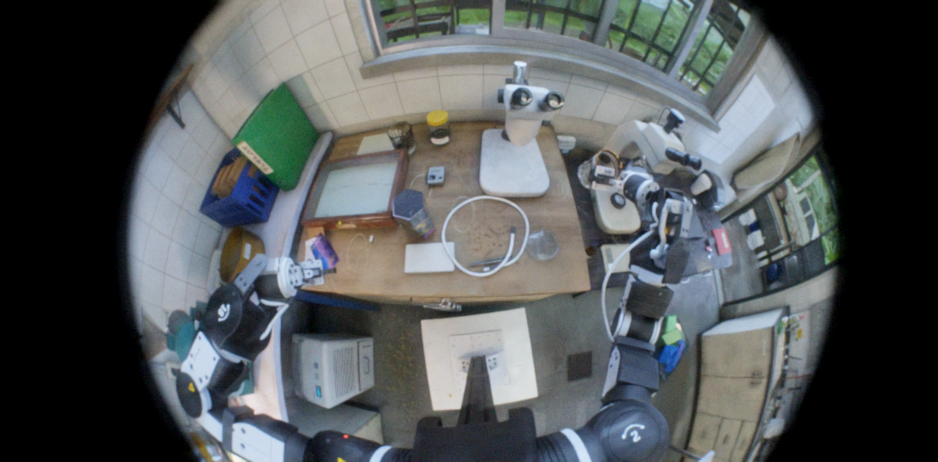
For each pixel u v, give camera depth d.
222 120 0.333
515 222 0.575
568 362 1.168
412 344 1.204
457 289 0.508
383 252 0.537
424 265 0.513
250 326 0.131
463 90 0.600
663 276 0.232
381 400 1.048
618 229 0.635
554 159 0.665
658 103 0.534
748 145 0.477
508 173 0.595
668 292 0.234
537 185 0.584
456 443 0.145
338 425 0.663
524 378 0.746
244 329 0.119
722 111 0.411
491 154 0.622
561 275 0.524
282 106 0.404
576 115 0.684
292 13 0.165
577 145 0.849
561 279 0.520
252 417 0.073
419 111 0.670
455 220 0.574
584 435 0.131
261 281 0.161
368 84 0.520
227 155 0.432
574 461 0.105
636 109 0.595
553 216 0.585
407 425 0.993
